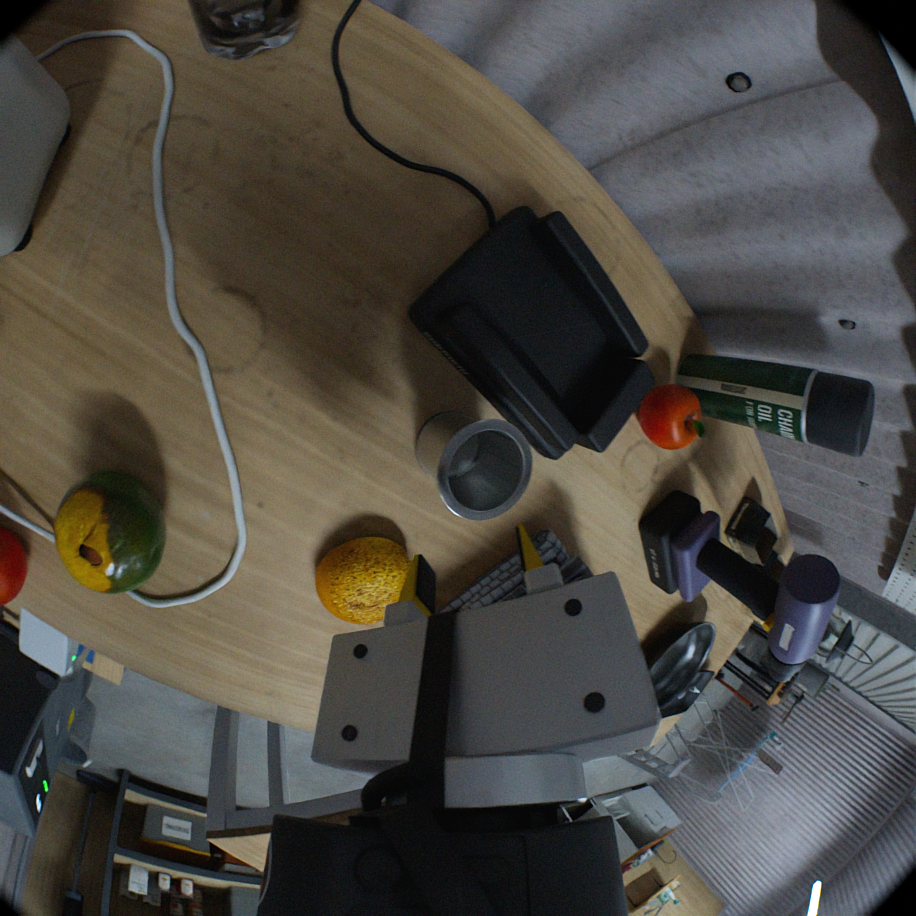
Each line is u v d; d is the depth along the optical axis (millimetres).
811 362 258
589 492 345
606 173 253
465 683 112
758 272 238
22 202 96
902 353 155
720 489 435
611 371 268
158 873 805
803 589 205
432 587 184
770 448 449
